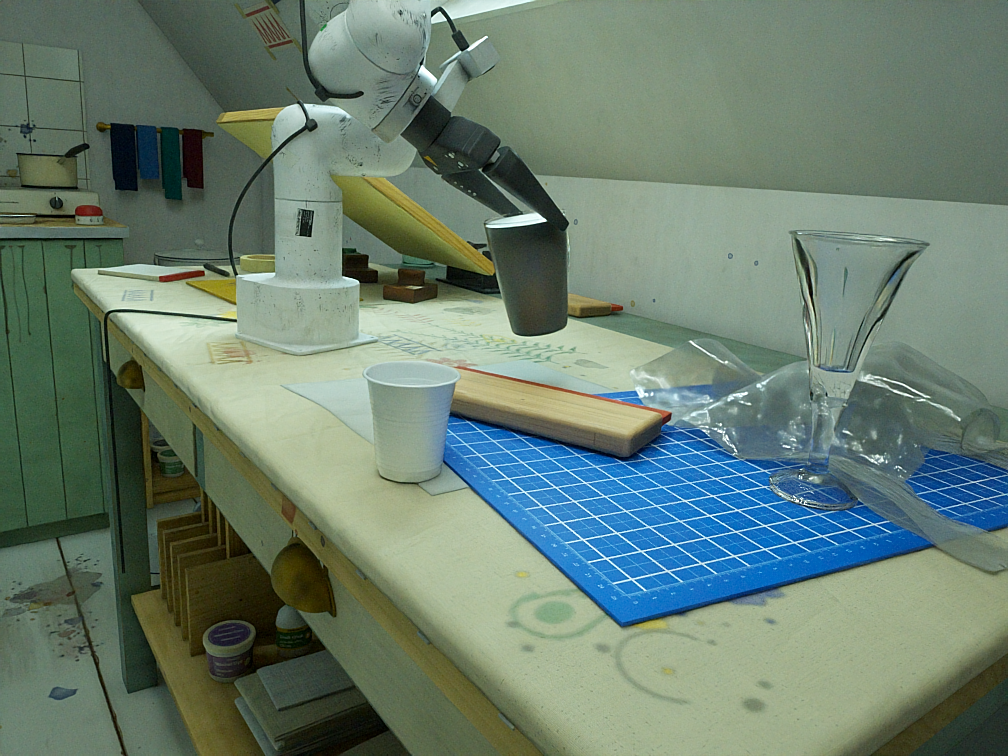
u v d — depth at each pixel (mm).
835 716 331
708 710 330
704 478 583
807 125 979
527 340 1046
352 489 532
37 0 2319
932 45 790
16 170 2386
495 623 384
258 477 619
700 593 418
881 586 444
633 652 368
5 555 2097
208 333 971
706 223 1210
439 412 537
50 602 1892
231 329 1001
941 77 808
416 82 695
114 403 1438
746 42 950
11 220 1958
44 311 2010
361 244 2213
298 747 1136
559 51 1210
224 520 1423
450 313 1208
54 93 2396
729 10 932
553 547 460
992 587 450
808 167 1029
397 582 424
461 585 418
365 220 1455
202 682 1302
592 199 1415
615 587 419
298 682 1202
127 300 1152
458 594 409
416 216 1228
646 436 630
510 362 915
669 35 1028
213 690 1284
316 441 619
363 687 558
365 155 904
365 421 672
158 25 2512
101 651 1722
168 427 1007
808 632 393
